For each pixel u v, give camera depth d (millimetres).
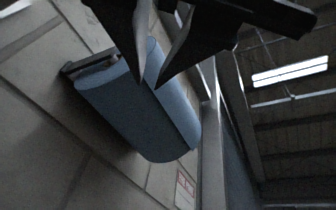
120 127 382
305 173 7749
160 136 395
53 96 359
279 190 8482
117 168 474
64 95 382
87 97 336
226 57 2018
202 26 108
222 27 115
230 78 2201
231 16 110
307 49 4916
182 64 129
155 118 366
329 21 4476
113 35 116
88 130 418
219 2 102
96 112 452
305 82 5482
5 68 297
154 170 631
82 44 459
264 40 4959
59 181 333
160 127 382
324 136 6481
